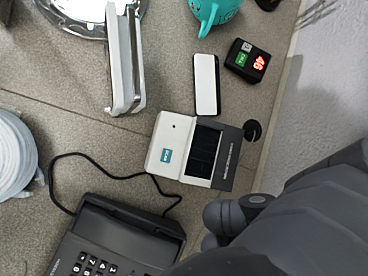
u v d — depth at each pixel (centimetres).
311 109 39.5
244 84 48.0
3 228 32.2
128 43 29.6
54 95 35.0
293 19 53.6
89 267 32.5
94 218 30.5
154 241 30.7
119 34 29.1
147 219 34.7
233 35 47.3
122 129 38.6
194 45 44.0
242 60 44.3
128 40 29.6
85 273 32.0
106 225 30.2
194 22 44.1
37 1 33.8
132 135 39.2
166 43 41.9
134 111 35.4
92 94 37.0
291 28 53.3
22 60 33.6
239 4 37.6
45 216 34.1
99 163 37.1
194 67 42.4
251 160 48.0
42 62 34.5
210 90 43.2
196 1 37.3
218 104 43.7
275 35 51.4
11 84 33.0
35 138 33.9
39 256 33.6
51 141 34.7
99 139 37.2
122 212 34.2
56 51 35.3
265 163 46.9
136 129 39.5
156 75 41.0
